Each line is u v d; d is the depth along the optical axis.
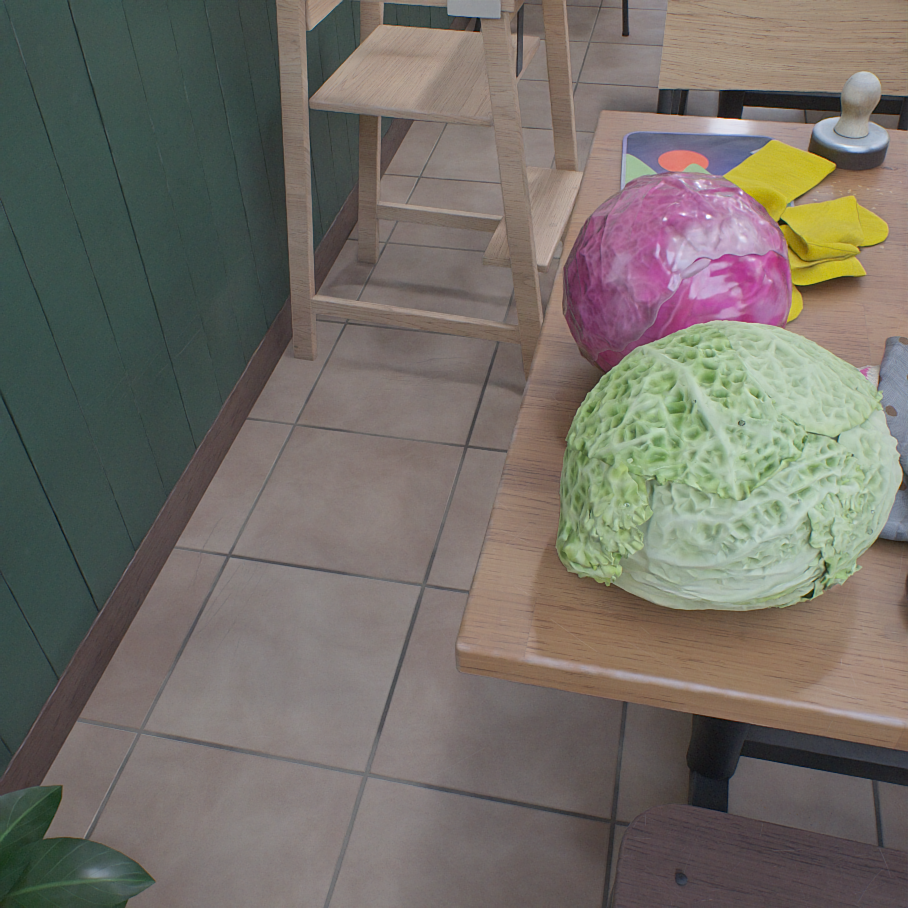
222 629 1.509
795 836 0.780
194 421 1.654
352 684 1.429
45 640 1.297
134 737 1.376
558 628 0.576
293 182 1.720
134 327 1.422
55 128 1.179
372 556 1.610
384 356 2.005
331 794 1.304
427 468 1.759
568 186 1.918
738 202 0.636
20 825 0.746
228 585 1.573
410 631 1.498
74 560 1.343
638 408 0.505
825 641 0.564
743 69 1.372
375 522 1.665
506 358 1.989
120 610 1.481
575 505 0.534
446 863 1.231
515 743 1.351
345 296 2.170
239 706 1.408
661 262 0.620
